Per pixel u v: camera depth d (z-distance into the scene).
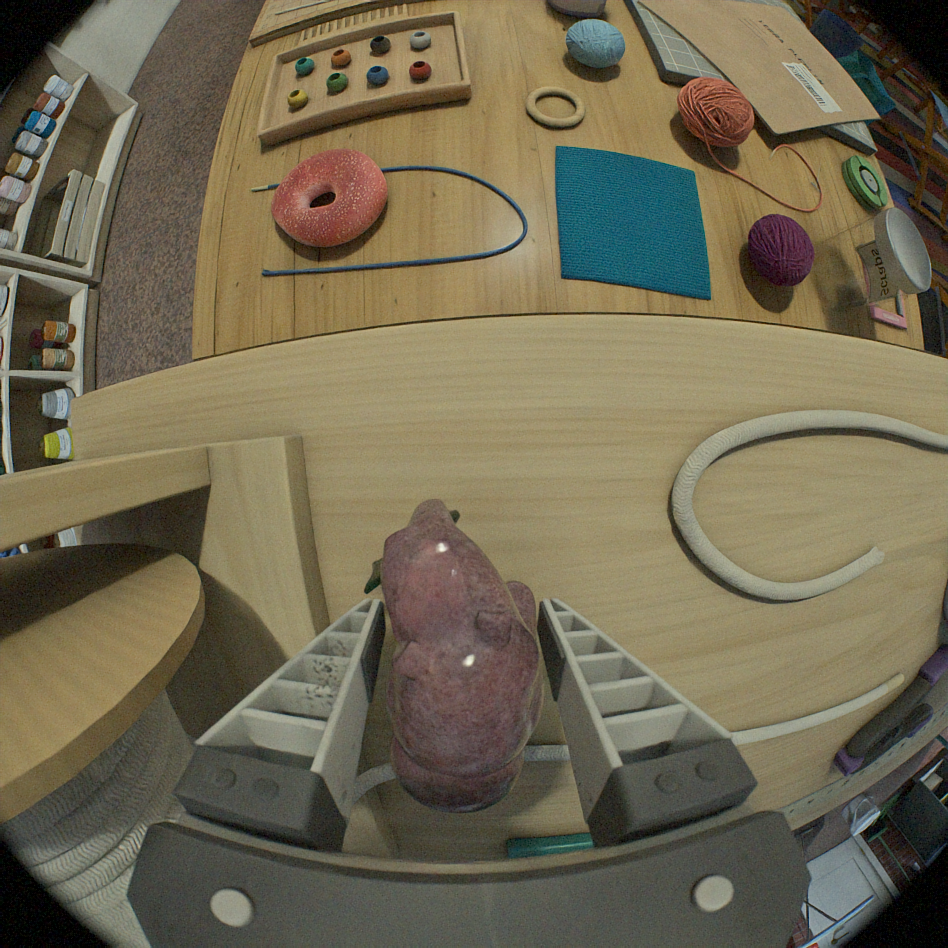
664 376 0.152
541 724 0.177
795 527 0.156
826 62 0.166
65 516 0.073
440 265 0.264
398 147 0.251
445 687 0.091
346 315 0.273
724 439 0.145
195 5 0.747
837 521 0.154
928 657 0.162
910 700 0.152
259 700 0.067
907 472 0.147
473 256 0.259
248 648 0.160
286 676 0.077
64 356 0.887
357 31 0.211
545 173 0.249
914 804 0.980
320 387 0.160
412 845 0.200
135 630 0.072
